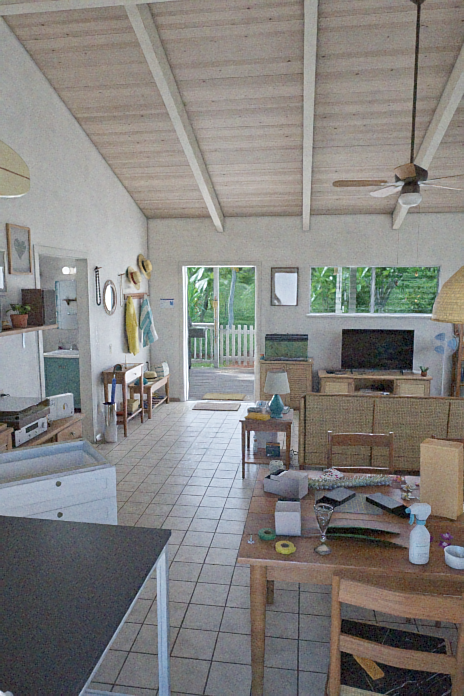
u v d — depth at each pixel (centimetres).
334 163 564.1
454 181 592.3
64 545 168.0
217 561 321.2
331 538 201.4
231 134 517.1
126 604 136.9
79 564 156.5
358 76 425.8
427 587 184.7
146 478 459.6
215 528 364.9
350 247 698.4
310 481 252.3
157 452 531.5
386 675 168.9
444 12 358.4
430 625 260.9
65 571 152.7
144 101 470.7
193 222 725.8
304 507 229.5
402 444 428.6
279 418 455.1
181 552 332.1
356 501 235.4
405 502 234.8
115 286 617.5
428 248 683.7
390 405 422.9
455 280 201.5
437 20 365.5
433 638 186.6
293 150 541.5
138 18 350.2
